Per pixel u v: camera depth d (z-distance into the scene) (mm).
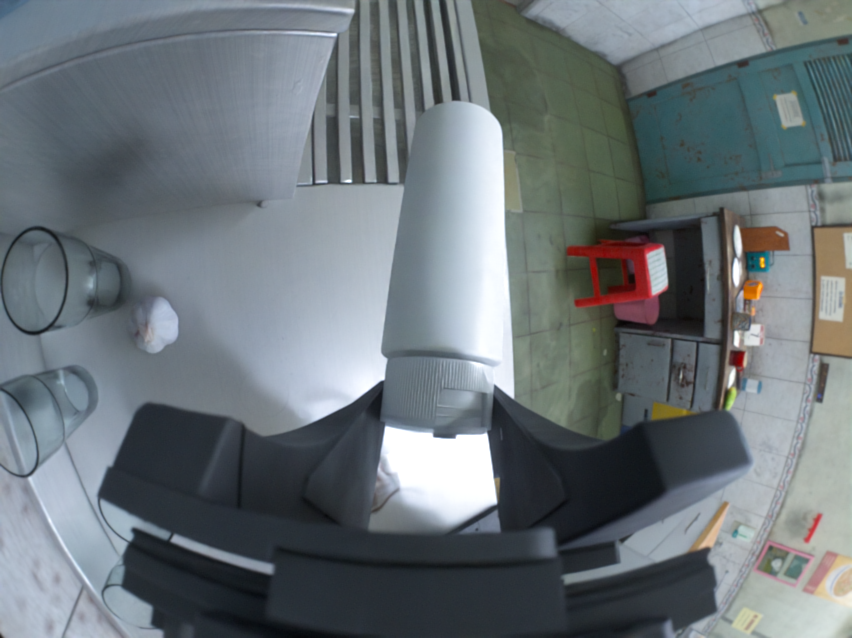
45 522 123
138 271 235
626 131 1949
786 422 1218
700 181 1629
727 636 1162
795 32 644
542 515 67
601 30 1517
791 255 1163
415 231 129
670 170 1819
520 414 100
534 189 1546
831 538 723
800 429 1119
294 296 309
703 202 1644
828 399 963
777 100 977
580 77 1710
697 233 1709
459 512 417
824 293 984
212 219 266
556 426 87
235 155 173
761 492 1309
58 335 192
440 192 130
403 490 376
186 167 168
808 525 918
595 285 1580
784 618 787
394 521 373
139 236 232
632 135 1988
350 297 334
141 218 231
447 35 389
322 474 66
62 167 99
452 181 130
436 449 392
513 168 1479
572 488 55
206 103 109
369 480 112
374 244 342
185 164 163
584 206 1728
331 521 73
